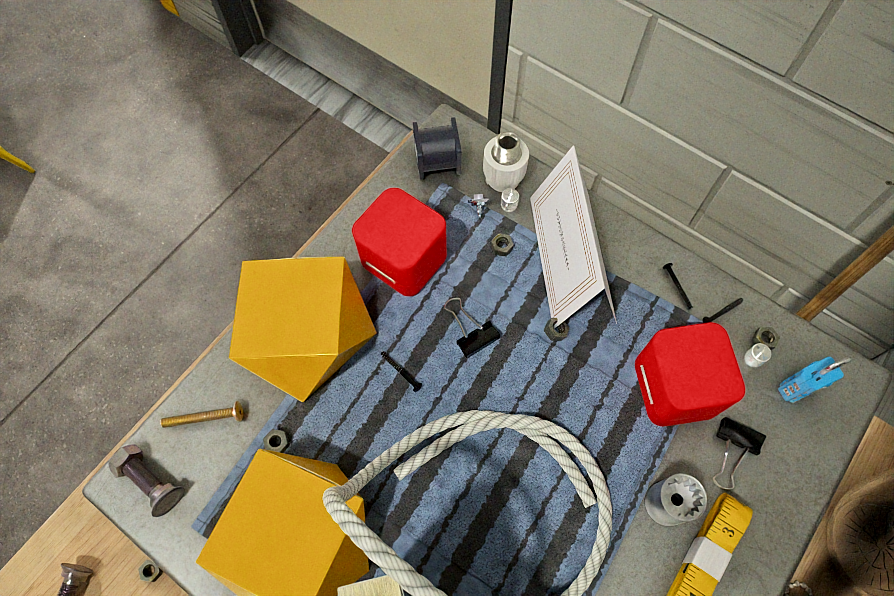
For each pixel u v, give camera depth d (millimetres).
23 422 1543
